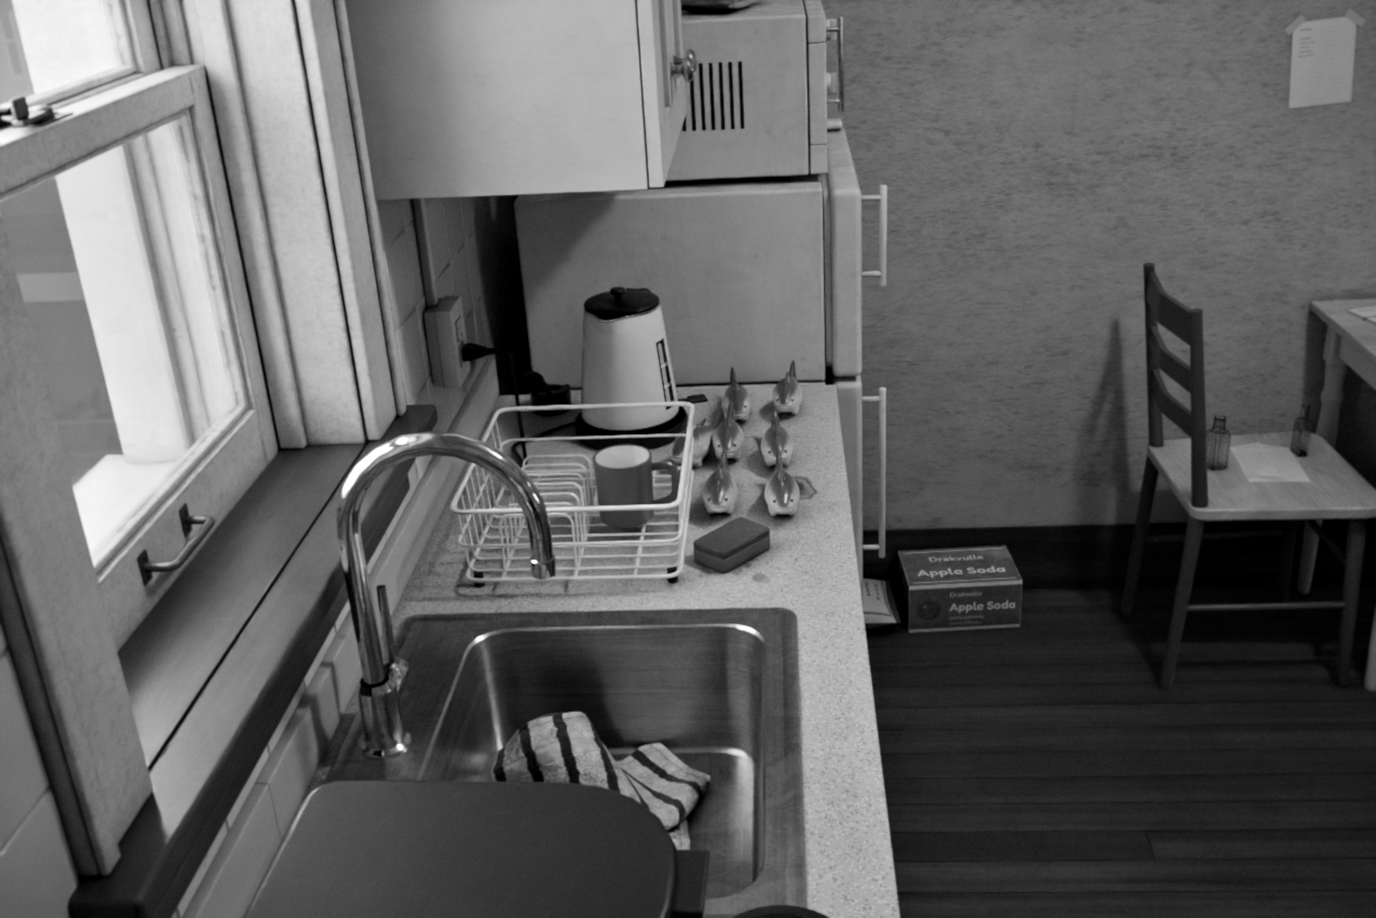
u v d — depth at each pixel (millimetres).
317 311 1596
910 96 2981
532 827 881
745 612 1651
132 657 1237
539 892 825
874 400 2426
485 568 1796
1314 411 3231
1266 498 2855
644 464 1795
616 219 2274
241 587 1347
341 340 1610
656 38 1643
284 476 1588
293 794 1347
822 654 1563
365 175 1612
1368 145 2973
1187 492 2900
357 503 1317
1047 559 3408
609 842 863
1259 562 3380
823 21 2170
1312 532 3280
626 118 1654
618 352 2073
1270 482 2922
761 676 1607
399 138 1679
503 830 880
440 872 846
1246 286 3116
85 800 939
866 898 1201
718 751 1685
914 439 3314
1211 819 2620
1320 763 2756
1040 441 3299
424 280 1921
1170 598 3369
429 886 835
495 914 810
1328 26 2875
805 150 2255
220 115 1495
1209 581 3409
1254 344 3171
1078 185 3041
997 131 3002
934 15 2909
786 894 1207
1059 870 2515
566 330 2359
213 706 1157
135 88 1338
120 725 1004
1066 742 2864
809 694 1492
